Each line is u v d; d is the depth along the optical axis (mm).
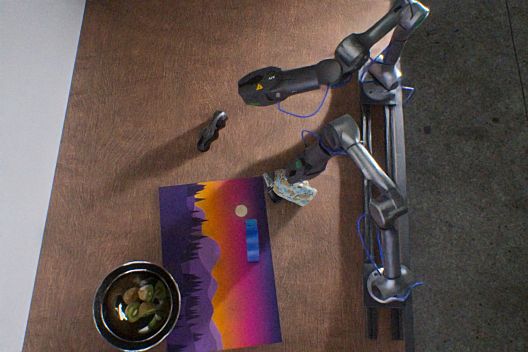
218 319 1502
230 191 1629
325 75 1193
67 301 1515
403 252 1580
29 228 1484
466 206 2509
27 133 1446
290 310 1516
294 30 1830
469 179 2555
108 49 1793
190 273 1544
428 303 2356
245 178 1644
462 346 2297
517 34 2834
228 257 1561
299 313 1513
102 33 1814
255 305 1516
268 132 1700
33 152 1488
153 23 1830
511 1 2904
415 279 2391
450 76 2742
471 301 2362
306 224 1601
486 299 2366
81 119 1705
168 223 1592
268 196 1629
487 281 2392
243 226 1593
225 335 1487
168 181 1640
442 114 2669
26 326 1491
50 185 1617
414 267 2409
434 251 2435
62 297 1519
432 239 2453
